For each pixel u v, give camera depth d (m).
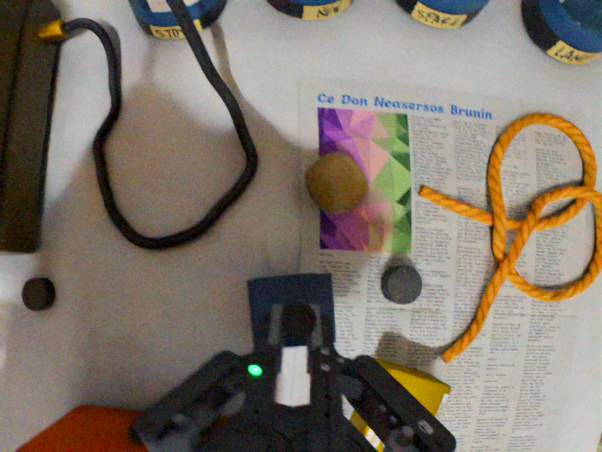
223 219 0.273
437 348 0.253
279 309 0.180
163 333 0.290
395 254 0.253
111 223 0.288
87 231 0.293
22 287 0.309
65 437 0.228
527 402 0.242
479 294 0.243
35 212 0.283
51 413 0.317
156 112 0.273
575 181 0.217
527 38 0.211
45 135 0.292
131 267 0.289
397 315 0.257
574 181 0.217
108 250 0.291
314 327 0.158
